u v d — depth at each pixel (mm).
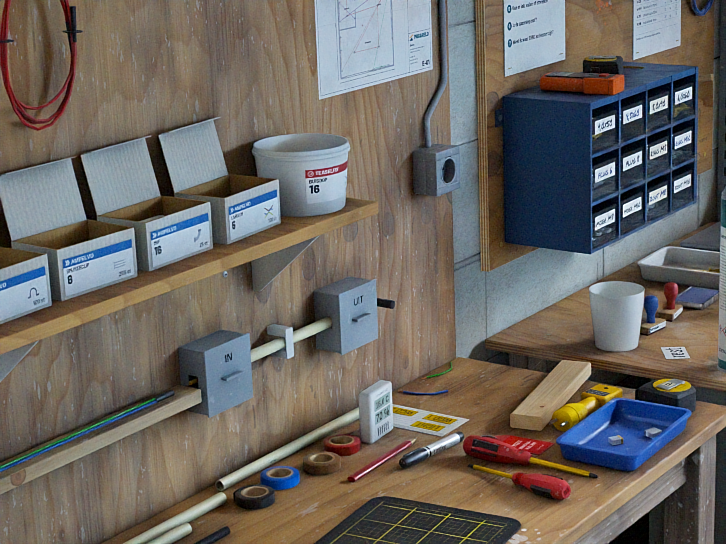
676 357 2779
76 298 1913
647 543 3625
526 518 2186
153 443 2228
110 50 2067
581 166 2787
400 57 2582
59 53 1997
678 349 2818
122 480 2187
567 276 3162
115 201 2069
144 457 2217
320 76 2422
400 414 2571
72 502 2116
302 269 2448
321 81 2426
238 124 2287
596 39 3097
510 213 2892
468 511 2206
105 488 2163
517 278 3007
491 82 2812
